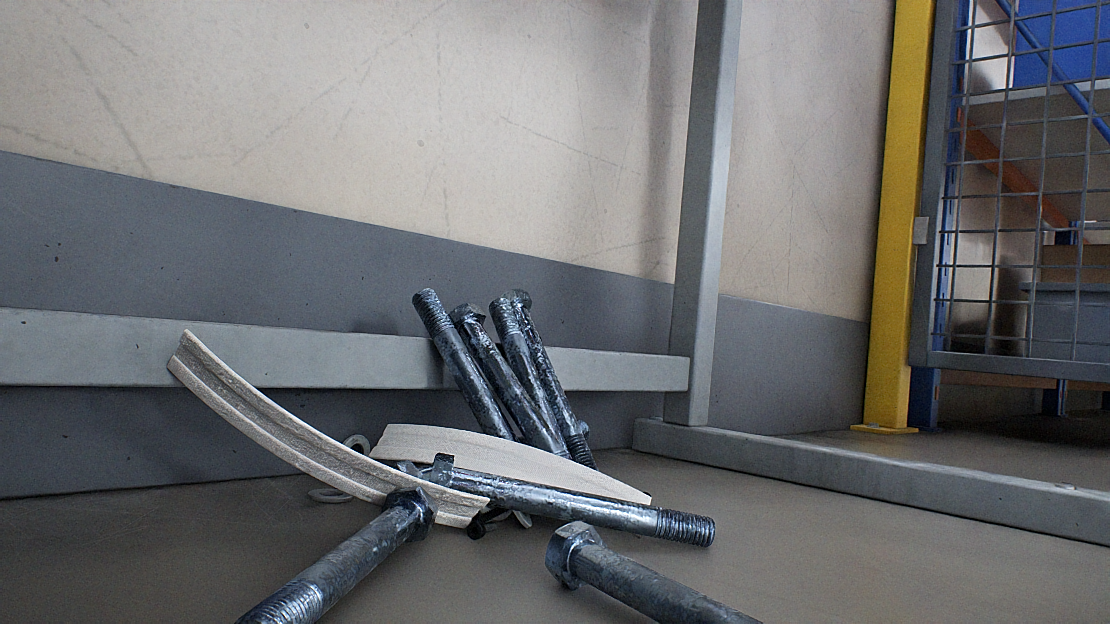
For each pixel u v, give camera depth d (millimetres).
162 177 409
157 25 404
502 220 597
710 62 679
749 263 896
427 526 341
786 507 505
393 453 425
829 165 1050
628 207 717
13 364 301
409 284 524
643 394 737
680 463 655
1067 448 1137
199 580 276
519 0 598
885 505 543
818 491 577
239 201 433
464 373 436
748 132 878
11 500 358
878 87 1170
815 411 1039
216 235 424
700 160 679
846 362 1111
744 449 631
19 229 356
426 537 358
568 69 645
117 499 376
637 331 724
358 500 419
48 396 369
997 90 1097
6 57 356
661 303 751
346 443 485
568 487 400
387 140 514
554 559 298
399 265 517
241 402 337
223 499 395
